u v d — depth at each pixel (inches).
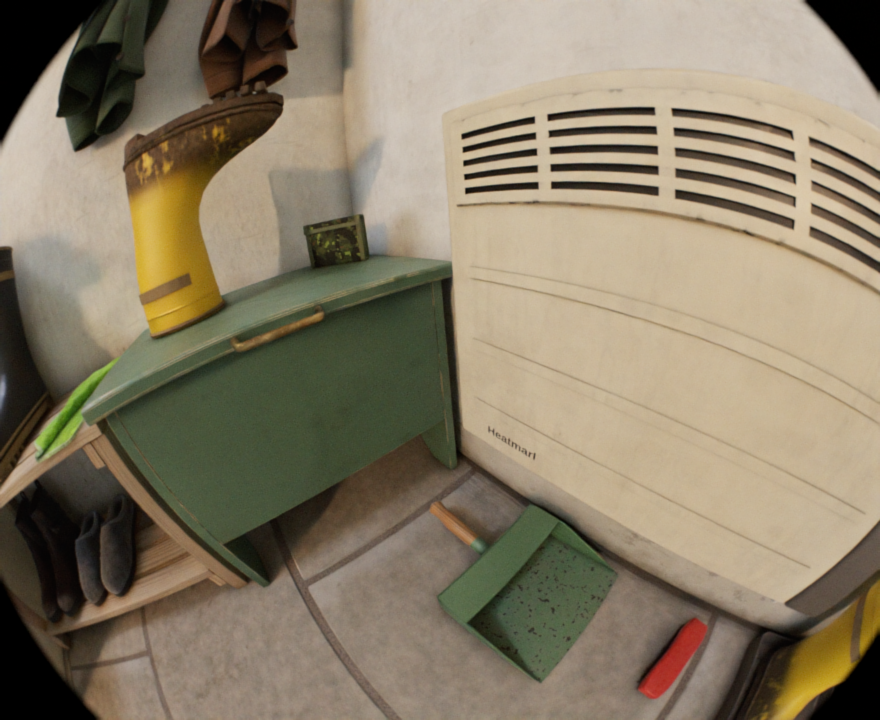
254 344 8.94
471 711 7.97
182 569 10.90
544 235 8.17
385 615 13.86
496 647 11.62
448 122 8.62
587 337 8.46
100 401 5.34
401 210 19.44
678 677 6.33
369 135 18.50
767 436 4.54
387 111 15.89
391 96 14.90
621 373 7.95
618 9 3.94
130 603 6.19
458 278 11.86
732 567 5.61
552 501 19.12
